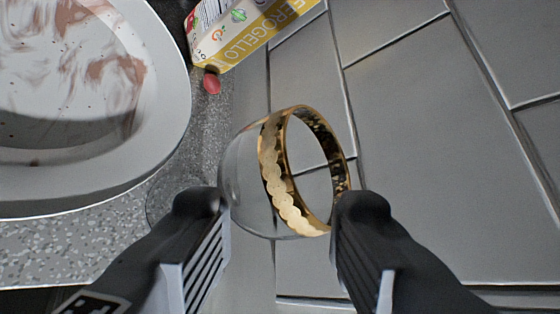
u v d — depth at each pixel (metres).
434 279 0.058
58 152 0.169
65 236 0.164
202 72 0.318
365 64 0.232
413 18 0.213
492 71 0.162
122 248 0.189
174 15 0.309
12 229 0.146
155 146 0.217
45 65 0.180
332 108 0.242
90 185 0.170
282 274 0.221
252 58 0.391
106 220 0.186
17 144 0.155
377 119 0.207
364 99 0.221
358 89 0.229
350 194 0.087
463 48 0.178
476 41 0.174
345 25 0.265
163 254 0.062
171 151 0.226
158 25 0.259
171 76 0.255
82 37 0.207
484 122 0.156
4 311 0.656
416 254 0.067
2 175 0.138
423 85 0.190
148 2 0.282
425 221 0.161
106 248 0.181
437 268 0.061
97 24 0.221
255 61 0.382
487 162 0.149
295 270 0.214
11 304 0.671
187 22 0.300
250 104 0.354
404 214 0.171
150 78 0.240
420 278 0.058
